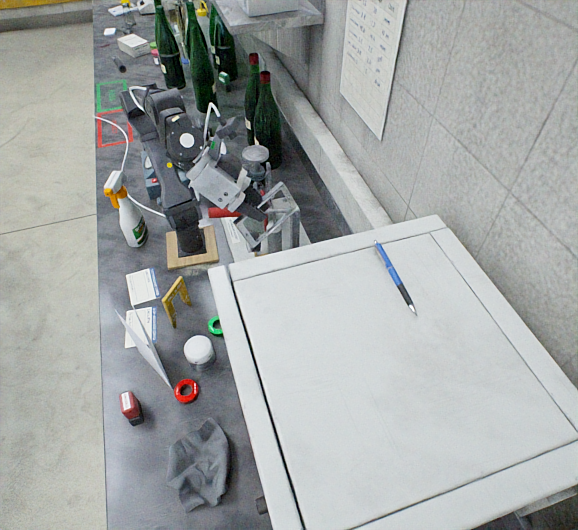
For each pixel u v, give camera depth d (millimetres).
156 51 1879
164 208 1039
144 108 777
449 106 637
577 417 460
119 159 1444
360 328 538
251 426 458
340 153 1070
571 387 483
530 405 470
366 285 583
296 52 1134
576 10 413
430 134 703
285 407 471
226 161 763
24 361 1926
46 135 3153
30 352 1956
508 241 585
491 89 546
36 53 4111
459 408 469
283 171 1392
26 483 1589
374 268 603
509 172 551
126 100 914
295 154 1454
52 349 1966
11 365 1912
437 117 673
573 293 498
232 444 826
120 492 770
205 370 930
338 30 944
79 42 4274
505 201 572
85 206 2623
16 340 1998
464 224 673
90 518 1513
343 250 626
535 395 477
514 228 567
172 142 689
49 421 1744
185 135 695
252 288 581
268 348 520
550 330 548
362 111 915
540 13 451
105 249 1169
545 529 655
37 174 2841
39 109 3405
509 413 464
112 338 984
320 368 502
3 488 1578
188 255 1135
